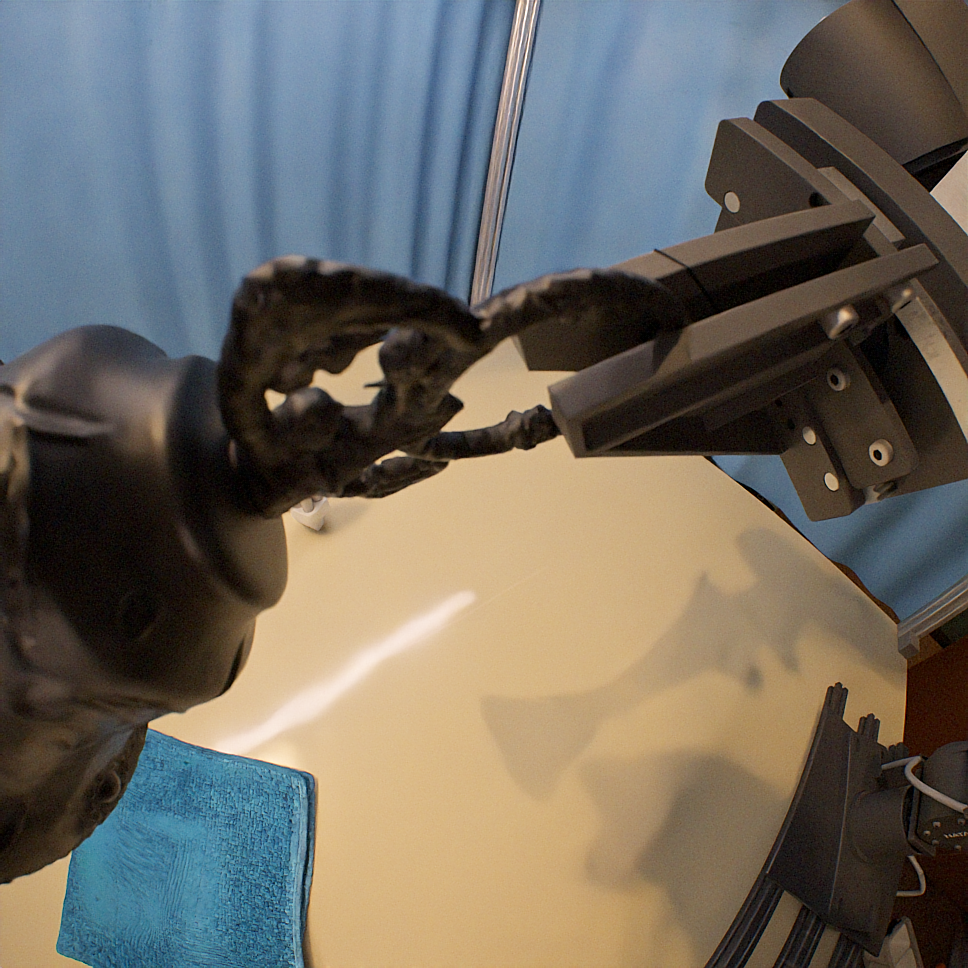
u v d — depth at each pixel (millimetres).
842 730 230
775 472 482
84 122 137
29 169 123
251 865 142
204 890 119
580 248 554
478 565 362
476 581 349
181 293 373
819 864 145
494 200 570
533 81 406
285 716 233
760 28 169
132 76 138
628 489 470
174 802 153
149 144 211
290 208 398
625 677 297
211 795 167
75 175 168
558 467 479
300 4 182
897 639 337
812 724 260
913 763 134
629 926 147
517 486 444
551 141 477
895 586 362
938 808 88
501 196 573
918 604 334
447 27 299
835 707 254
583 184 479
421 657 290
